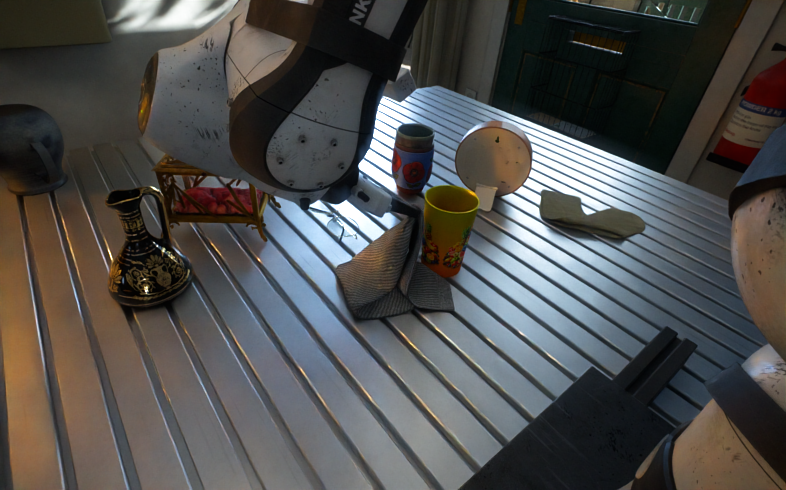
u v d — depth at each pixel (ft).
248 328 1.803
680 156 5.410
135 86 4.322
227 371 1.624
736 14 4.609
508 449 1.294
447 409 1.557
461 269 2.226
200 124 1.115
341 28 0.768
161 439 1.396
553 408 1.420
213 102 1.121
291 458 1.375
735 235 0.436
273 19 0.893
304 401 1.544
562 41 6.248
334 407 1.533
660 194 3.091
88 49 3.946
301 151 0.902
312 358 1.700
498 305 2.024
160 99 1.051
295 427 1.461
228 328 1.798
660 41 5.256
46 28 3.429
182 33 4.338
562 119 6.631
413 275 2.104
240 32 1.019
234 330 1.789
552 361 1.791
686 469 0.768
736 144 4.570
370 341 1.792
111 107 4.287
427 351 1.769
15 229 2.240
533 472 1.243
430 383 1.643
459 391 1.625
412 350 1.806
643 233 2.646
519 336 1.901
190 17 4.310
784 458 0.585
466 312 1.971
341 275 2.052
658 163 5.706
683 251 2.508
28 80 3.800
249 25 1.012
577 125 6.009
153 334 1.743
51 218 2.341
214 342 1.731
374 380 1.637
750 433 0.628
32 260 2.111
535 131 3.968
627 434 1.362
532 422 1.373
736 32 4.607
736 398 0.672
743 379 0.685
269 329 1.839
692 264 2.407
